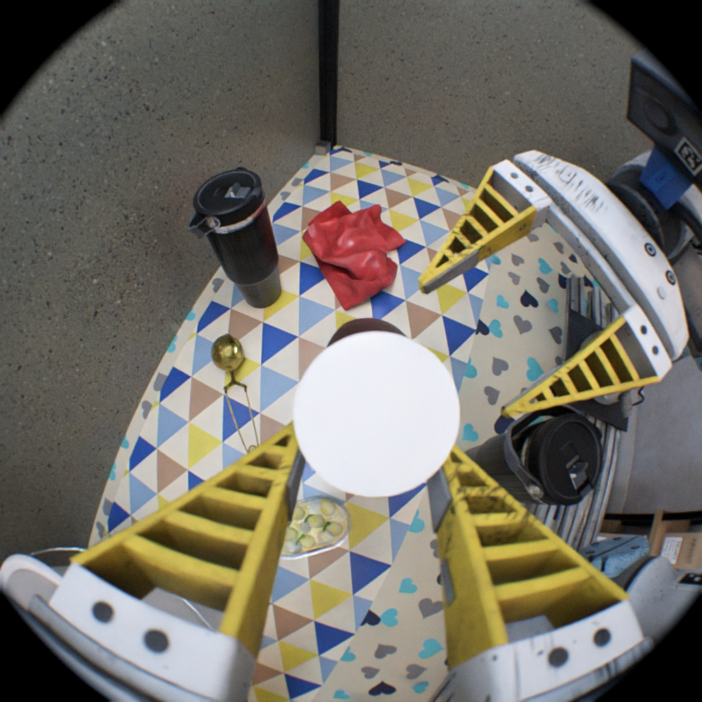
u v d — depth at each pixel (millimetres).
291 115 467
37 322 195
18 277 156
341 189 588
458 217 574
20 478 185
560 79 292
